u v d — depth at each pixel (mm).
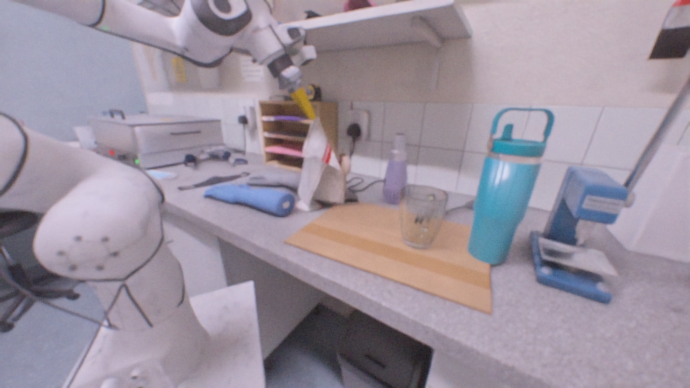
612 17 561
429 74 801
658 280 456
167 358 423
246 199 692
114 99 1810
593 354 316
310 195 667
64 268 268
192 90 1566
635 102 582
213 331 550
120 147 1087
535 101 679
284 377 1119
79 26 1594
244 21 469
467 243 552
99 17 380
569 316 373
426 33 606
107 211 283
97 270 283
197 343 481
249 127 1317
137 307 349
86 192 299
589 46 594
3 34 1369
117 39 1756
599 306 393
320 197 740
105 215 280
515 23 652
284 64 550
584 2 577
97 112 1749
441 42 732
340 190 708
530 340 333
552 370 296
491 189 434
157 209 370
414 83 835
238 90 1329
